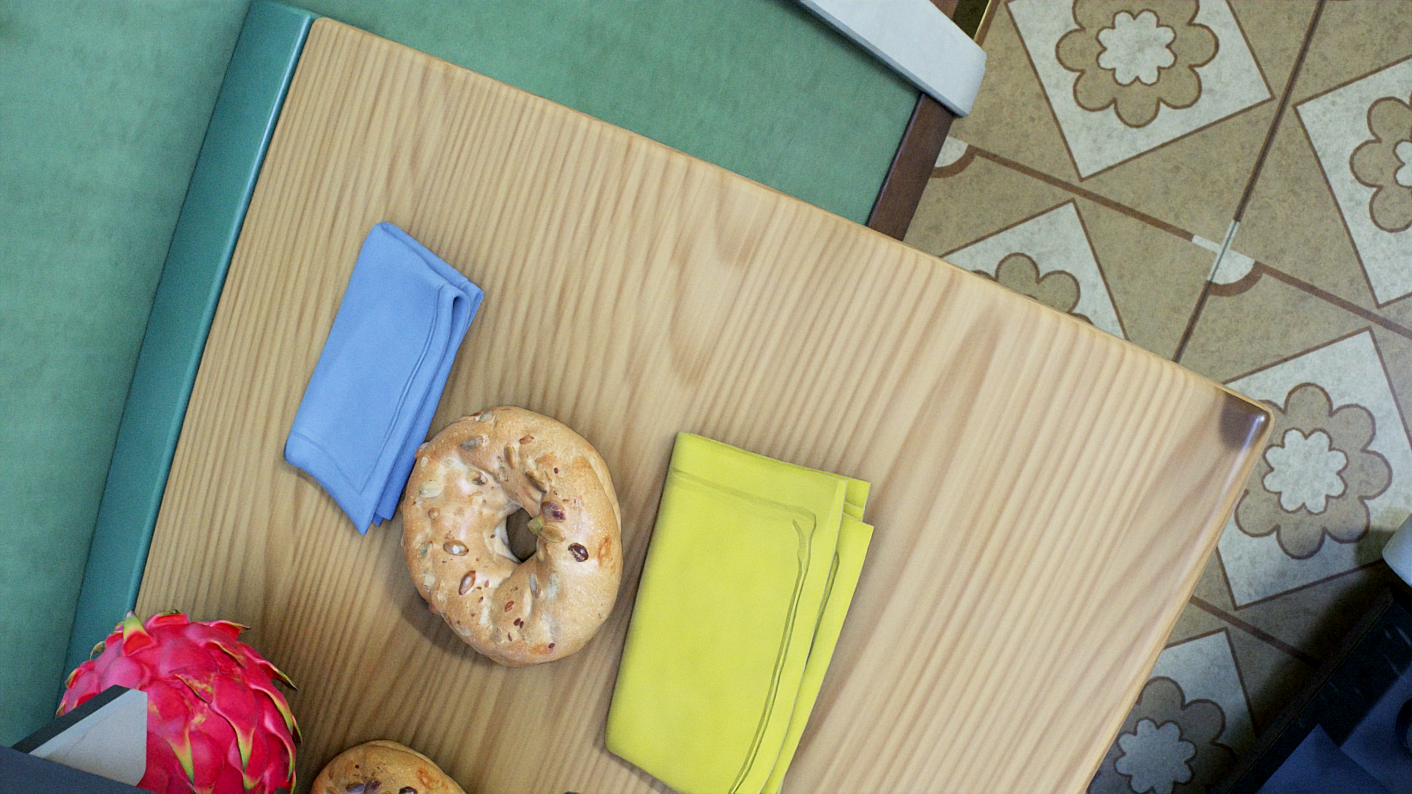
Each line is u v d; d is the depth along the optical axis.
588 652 0.408
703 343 0.387
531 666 0.421
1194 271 1.049
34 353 0.494
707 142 0.851
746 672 0.368
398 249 0.440
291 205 0.486
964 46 1.094
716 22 0.794
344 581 0.468
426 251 0.443
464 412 0.436
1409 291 0.949
